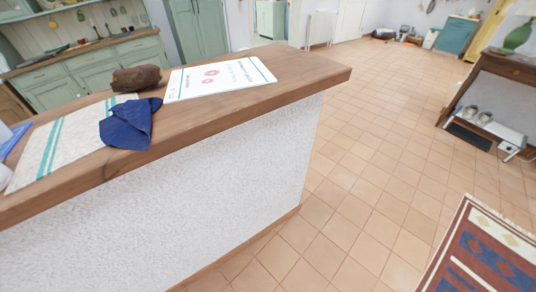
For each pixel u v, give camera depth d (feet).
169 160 1.317
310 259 3.250
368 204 3.970
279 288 2.942
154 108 1.209
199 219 2.008
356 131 5.822
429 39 12.203
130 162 0.979
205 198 1.839
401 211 3.785
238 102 1.250
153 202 1.467
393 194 4.103
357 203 4.008
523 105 4.319
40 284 1.231
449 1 10.745
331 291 2.858
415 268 2.972
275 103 1.360
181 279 2.772
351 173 4.624
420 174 4.455
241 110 1.218
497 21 8.548
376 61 10.516
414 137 5.488
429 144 5.227
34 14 4.224
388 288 2.801
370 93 7.623
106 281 1.722
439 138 5.397
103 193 1.151
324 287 2.909
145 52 6.242
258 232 3.384
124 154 0.938
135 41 5.849
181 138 1.083
